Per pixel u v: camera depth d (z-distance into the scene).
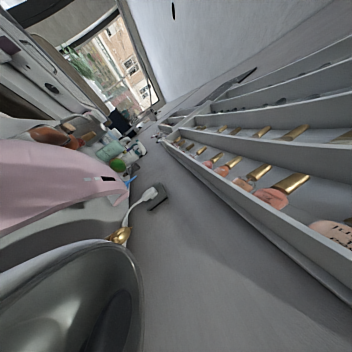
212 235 0.176
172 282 0.163
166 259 0.187
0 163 0.114
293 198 0.154
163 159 0.493
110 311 0.059
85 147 0.352
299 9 0.806
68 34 2.203
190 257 0.171
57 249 0.087
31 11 2.051
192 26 1.369
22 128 0.228
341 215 0.130
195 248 0.176
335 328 0.105
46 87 0.373
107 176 0.195
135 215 0.311
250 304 0.123
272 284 0.124
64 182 0.131
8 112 0.607
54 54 0.788
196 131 0.369
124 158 0.436
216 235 0.174
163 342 0.137
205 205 0.220
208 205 0.216
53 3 2.077
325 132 0.202
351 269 0.089
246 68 0.875
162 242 0.212
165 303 0.154
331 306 0.109
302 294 0.116
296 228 0.100
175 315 0.143
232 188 0.155
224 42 1.167
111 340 0.056
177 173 0.353
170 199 0.284
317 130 0.210
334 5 0.677
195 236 0.188
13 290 0.068
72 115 0.284
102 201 0.258
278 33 0.891
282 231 0.121
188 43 1.519
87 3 2.159
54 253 0.083
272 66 0.592
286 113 0.228
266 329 0.113
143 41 2.489
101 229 0.211
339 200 0.138
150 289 0.172
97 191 0.156
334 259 0.093
